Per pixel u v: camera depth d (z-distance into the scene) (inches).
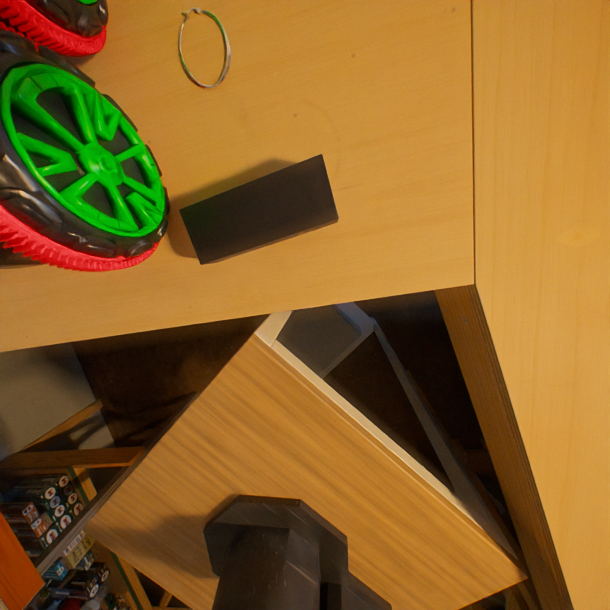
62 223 3.97
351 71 5.83
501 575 10.84
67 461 42.13
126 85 6.52
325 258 7.04
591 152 5.66
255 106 6.27
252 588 9.32
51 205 3.80
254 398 10.05
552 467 7.85
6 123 3.32
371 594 11.89
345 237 6.82
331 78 5.91
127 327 8.49
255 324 53.16
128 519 13.06
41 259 4.32
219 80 6.15
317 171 5.55
